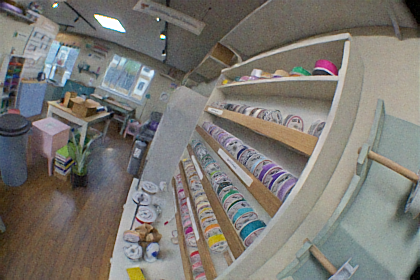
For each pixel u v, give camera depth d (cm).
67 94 162.2
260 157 52.4
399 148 12.7
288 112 53.7
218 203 53.7
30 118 180.1
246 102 87.7
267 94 68.8
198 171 82.8
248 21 66.2
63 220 97.1
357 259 13.4
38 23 97.3
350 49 20.8
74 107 166.3
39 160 131.9
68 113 160.6
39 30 113.0
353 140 27.2
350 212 21.4
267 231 30.1
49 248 60.2
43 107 254.5
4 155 53.8
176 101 145.7
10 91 100.1
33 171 109.9
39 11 71.0
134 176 253.0
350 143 28.0
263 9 50.6
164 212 104.4
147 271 53.3
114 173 227.8
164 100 462.0
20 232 43.8
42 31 124.0
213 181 68.4
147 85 440.6
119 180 219.0
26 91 145.7
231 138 71.6
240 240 38.6
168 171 166.0
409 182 8.2
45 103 279.4
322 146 25.7
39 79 179.6
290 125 40.8
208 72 178.6
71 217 107.8
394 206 10.6
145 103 450.7
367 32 19.8
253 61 69.4
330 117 25.2
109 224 134.3
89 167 200.9
